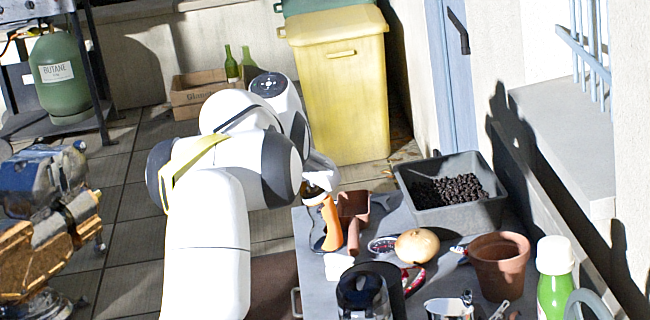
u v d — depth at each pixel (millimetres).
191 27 5716
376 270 1718
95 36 5532
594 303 1210
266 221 4287
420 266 2074
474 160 2345
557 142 2012
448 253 2106
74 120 5388
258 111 1497
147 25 5691
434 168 2345
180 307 1286
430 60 3880
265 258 3976
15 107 5674
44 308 3690
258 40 5777
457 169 2350
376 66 4492
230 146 1413
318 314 1965
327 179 1968
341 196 2300
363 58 4471
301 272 2122
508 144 2237
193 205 1312
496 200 2113
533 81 2319
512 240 1941
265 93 1808
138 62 5767
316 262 2152
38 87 5326
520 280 1892
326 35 4406
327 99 4539
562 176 1936
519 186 2151
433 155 4062
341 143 4638
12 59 5701
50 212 3837
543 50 2292
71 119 5383
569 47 2295
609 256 1873
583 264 1740
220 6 5685
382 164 4644
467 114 3225
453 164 2347
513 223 2179
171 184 1381
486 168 2252
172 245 1314
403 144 4804
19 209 3736
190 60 5788
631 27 1545
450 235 2149
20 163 3772
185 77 5776
